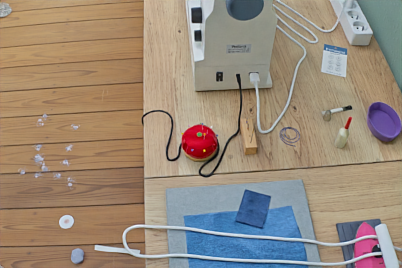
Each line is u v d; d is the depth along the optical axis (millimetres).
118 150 1793
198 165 869
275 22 840
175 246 754
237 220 780
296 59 1054
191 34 961
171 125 912
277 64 1042
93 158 1768
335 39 1104
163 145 897
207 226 777
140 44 2179
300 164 872
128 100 1955
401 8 994
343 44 1093
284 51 1071
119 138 1829
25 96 1967
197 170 862
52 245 1538
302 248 751
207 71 933
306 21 1145
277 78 1014
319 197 827
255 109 957
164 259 752
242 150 892
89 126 1866
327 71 1032
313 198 826
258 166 869
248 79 962
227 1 772
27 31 2247
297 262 731
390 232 781
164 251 761
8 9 2347
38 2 2402
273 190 823
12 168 1731
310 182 847
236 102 968
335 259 752
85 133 1843
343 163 875
